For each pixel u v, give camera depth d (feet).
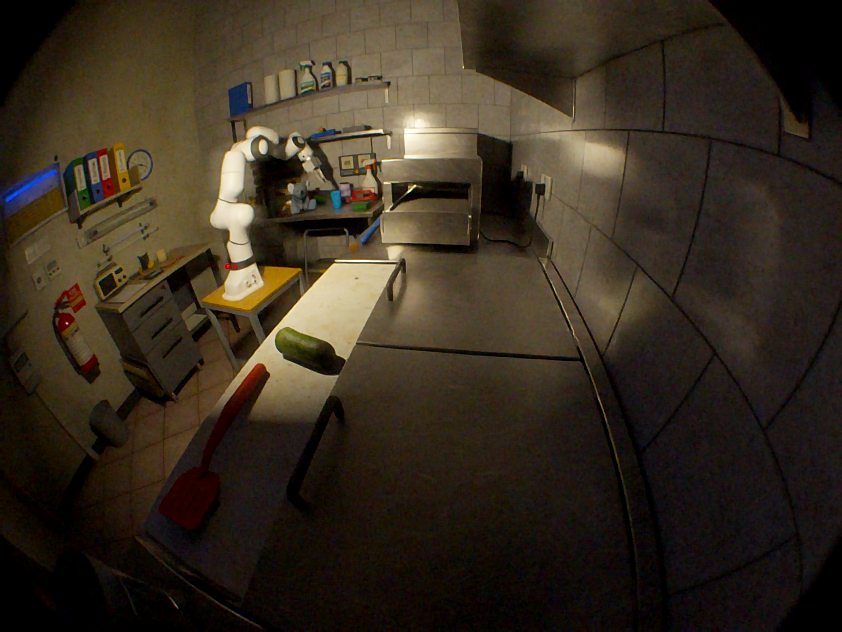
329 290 2.499
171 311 4.611
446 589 0.641
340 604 0.588
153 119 3.792
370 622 0.544
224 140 5.610
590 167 1.598
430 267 2.476
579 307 1.914
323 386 1.572
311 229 6.129
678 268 0.821
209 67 4.238
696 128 0.544
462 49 1.273
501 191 5.749
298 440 1.271
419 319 1.838
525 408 1.235
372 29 3.885
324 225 6.848
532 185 3.389
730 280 0.536
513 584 0.632
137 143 3.635
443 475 0.995
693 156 0.614
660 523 0.662
